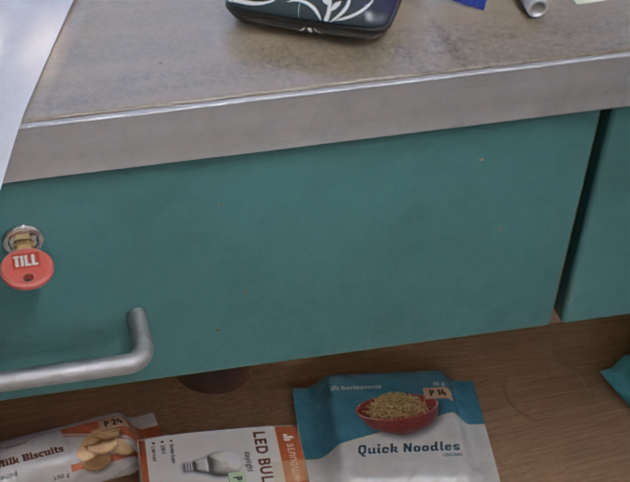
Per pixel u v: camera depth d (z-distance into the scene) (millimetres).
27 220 616
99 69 601
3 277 607
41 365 640
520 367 1102
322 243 656
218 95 586
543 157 642
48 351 675
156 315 670
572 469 1029
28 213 614
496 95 605
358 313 693
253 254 653
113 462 1006
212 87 590
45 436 1007
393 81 592
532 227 672
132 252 640
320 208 641
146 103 583
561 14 623
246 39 615
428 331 710
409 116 605
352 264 669
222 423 1066
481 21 621
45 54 606
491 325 715
